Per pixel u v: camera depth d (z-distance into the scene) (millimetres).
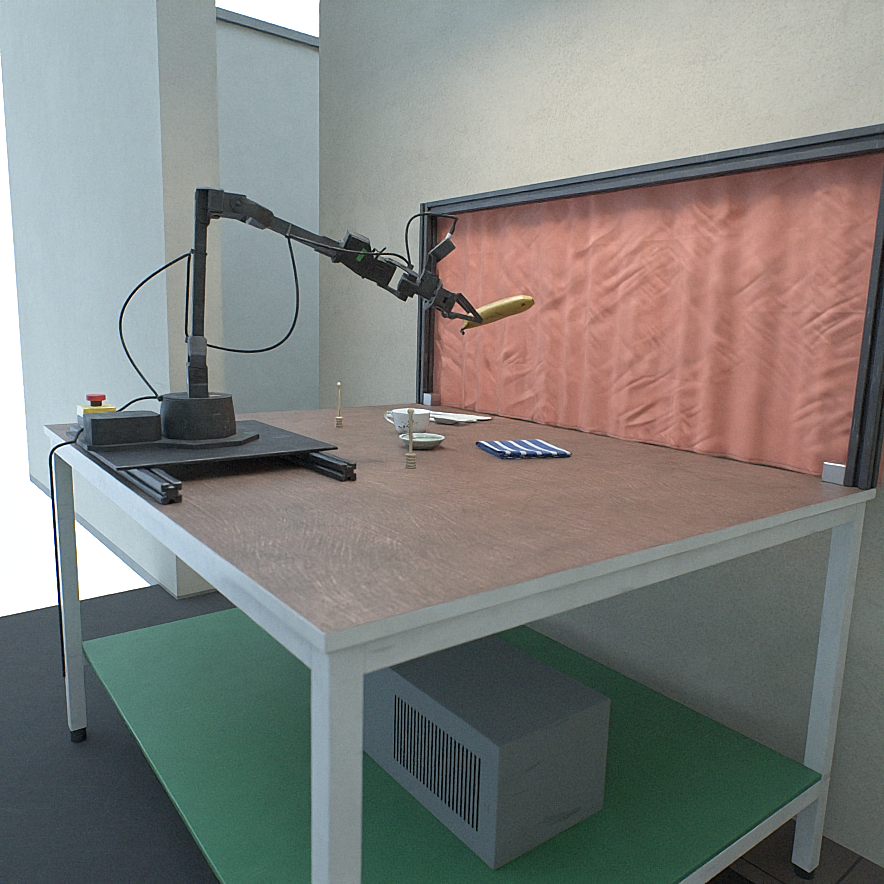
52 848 1463
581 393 1869
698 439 1595
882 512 1404
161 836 1505
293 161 5252
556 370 1922
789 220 1408
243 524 964
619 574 904
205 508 1036
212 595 2778
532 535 954
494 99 2089
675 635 1784
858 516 1298
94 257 3149
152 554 2902
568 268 1861
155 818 1558
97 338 3222
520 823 1129
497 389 2125
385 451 1506
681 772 1367
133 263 2771
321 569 805
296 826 1193
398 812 1234
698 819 1239
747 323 1490
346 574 792
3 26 4091
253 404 5335
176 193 2508
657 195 1633
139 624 2505
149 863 1431
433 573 803
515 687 1250
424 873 1101
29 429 4514
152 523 1084
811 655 1533
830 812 1532
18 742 1812
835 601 1330
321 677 679
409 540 917
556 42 1903
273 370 5396
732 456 1550
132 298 2815
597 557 873
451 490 1187
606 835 1194
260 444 1340
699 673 1742
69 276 3488
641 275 1675
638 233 1673
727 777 1356
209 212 1276
